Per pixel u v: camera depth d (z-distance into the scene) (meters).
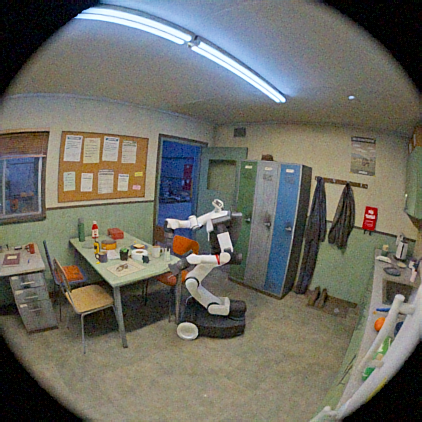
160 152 3.142
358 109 1.787
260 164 2.894
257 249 3.039
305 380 1.424
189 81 1.882
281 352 1.849
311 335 2.083
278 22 0.790
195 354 1.805
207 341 2.010
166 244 2.050
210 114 3.154
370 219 2.359
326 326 2.220
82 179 2.343
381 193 2.257
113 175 2.654
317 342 1.949
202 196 3.839
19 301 1.339
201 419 1.053
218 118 3.372
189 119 3.408
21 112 1.504
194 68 1.577
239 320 2.128
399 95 1.056
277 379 1.485
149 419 0.977
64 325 1.785
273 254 2.887
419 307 0.218
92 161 2.394
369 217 2.367
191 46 1.090
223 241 1.784
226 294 2.991
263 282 3.013
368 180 2.363
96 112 2.274
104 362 1.475
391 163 2.106
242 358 1.781
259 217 2.980
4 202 1.619
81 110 2.117
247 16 0.786
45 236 2.085
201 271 2.105
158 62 1.448
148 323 2.185
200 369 1.614
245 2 0.650
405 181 1.994
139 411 1.037
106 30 0.845
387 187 2.190
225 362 1.723
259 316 2.495
